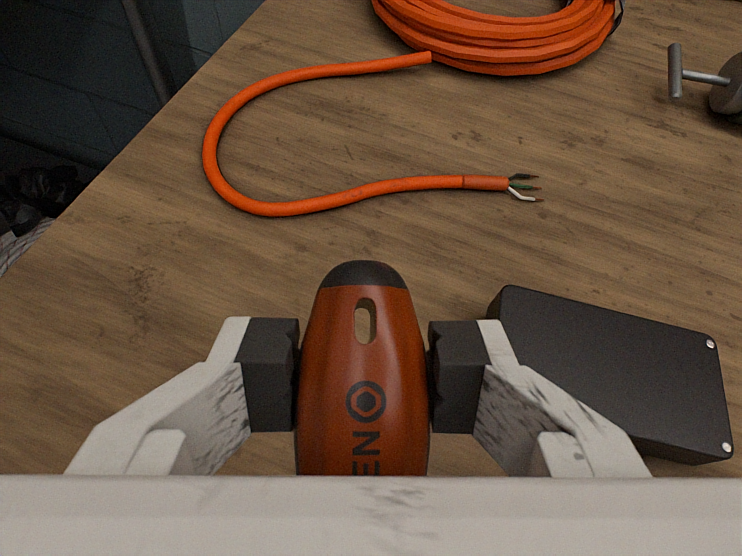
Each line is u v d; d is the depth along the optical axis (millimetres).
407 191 346
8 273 291
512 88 415
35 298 283
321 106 387
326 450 84
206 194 332
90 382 260
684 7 504
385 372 86
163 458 65
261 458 245
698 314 307
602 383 244
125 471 63
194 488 53
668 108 415
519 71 409
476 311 298
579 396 239
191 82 392
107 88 1059
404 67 408
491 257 320
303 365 91
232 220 322
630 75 436
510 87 416
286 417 92
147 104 1053
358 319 290
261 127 370
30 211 1126
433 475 246
